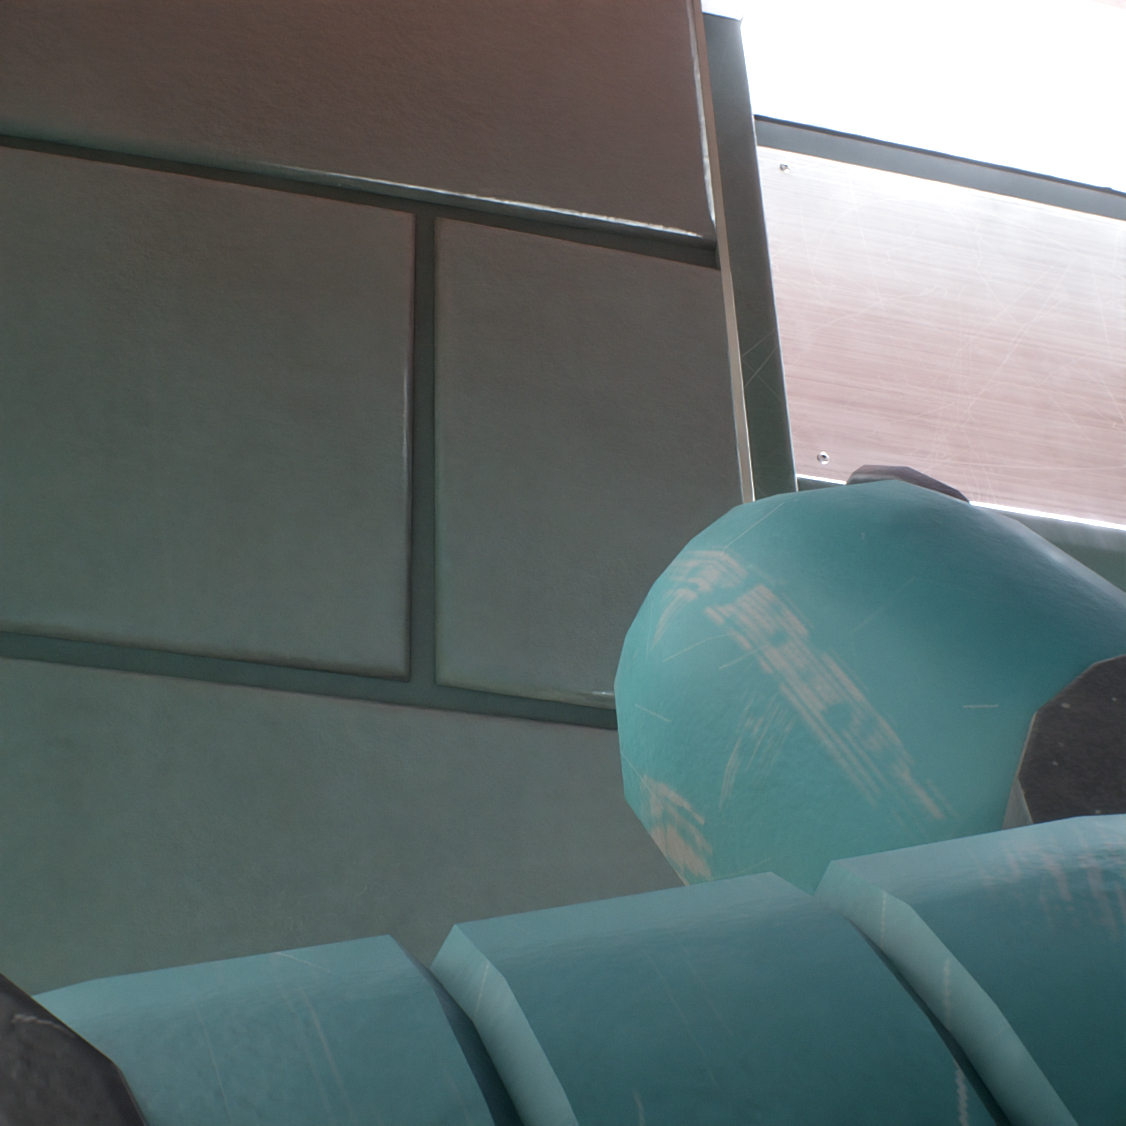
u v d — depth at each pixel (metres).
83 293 0.799
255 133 0.869
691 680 0.133
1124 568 1.025
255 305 0.818
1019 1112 0.051
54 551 0.734
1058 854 0.061
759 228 1.004
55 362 0.778
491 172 0.892
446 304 0.844
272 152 0.865
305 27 0.912
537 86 0.929
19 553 0.730
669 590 0.139
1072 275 1.131
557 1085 0.050
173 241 0.825
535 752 0.741
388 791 0.718
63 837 0.677
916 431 1.035
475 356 0.833
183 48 0.885
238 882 0.685
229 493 0.767
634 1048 0.051
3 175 0.820
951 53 1.108
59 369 0.777
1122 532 1.038
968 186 1.150
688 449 0.836
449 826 0.717
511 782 0.732
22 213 0.812
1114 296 1.131
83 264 0.807
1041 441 1.055
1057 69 1.118
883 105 1.131
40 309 0.789
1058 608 0.129
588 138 0.919
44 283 0.797
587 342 0.852
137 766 0.698
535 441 0.817
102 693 0.709
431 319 0.843
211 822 0.694
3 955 0.649
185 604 0.737
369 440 0.797
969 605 0.127
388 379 0.815
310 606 0.750
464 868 0.709
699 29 0.980
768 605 0.131
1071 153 1.161
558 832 0.726
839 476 1.005
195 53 0.886
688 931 0.057
